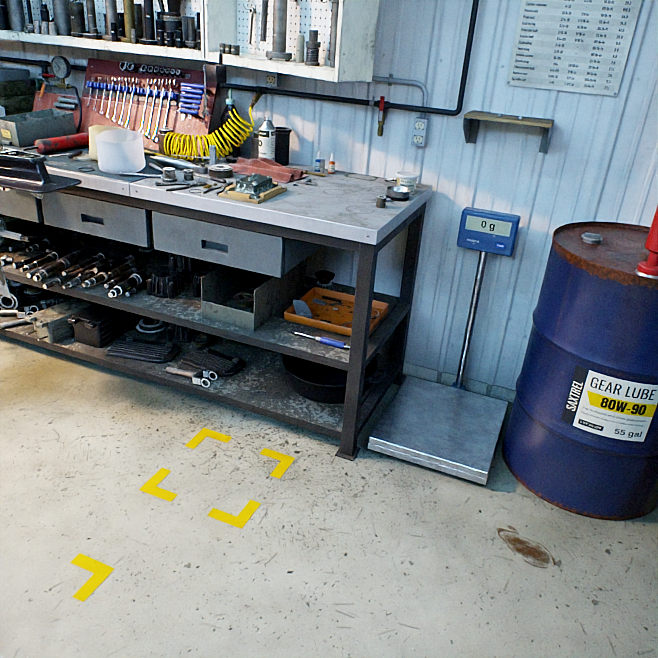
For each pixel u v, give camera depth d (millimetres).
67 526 1941
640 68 2095
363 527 2021
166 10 2635
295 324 2415
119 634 1622
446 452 2276
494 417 2502
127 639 1611
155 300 2525
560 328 1995
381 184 2455
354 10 1950
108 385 2665
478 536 2020
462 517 2093
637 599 1836
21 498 2035
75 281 2572
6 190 2363
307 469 2261
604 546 2018
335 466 2286
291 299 2603
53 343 2756
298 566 1861
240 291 2652
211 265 2872
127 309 2491
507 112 2307
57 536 1902
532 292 2536
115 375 2740
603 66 2126
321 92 2550
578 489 2108
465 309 2682
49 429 2368
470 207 2425
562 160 2299
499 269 2554
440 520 2074
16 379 2659
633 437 1974
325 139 2627
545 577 1887
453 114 2338
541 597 1819
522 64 2219
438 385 2695
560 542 2021
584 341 1928
